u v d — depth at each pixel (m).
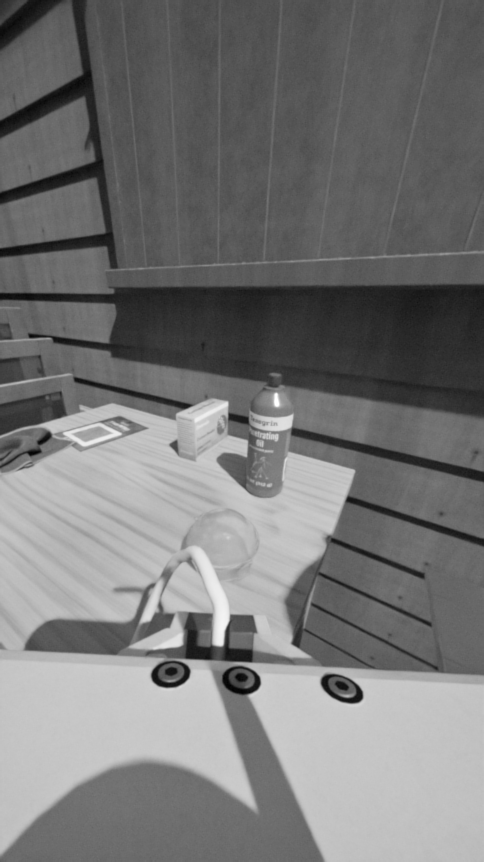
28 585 0.305
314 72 0.387
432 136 0.355
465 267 0.375
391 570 0.685
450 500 0.555
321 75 0.385
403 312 0.483
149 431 0.691
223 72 0.439
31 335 1.115
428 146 0.360
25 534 0.371
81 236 0.775
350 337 0.536
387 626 0.751
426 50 0.332
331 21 0.362
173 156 0.525
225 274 0.546
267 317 0.604
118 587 0.306
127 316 0.809
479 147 0.340
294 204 0.457
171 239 0.590
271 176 0.458
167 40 0.460
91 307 0.874
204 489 0.477
